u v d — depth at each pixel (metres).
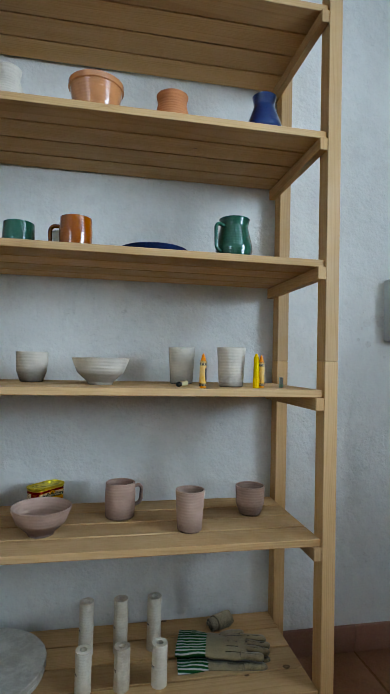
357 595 1.502
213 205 1.437
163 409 1.393
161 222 1.404
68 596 1.328
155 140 1.148
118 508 1.183
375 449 1.526
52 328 1.336
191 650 1.186
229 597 1.419
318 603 1.096
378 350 1.536
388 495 1.531
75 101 1.006
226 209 1.445
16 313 1.317
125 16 1.157
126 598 1.218
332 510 1.092
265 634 1.304
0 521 1.163
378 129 1.554
